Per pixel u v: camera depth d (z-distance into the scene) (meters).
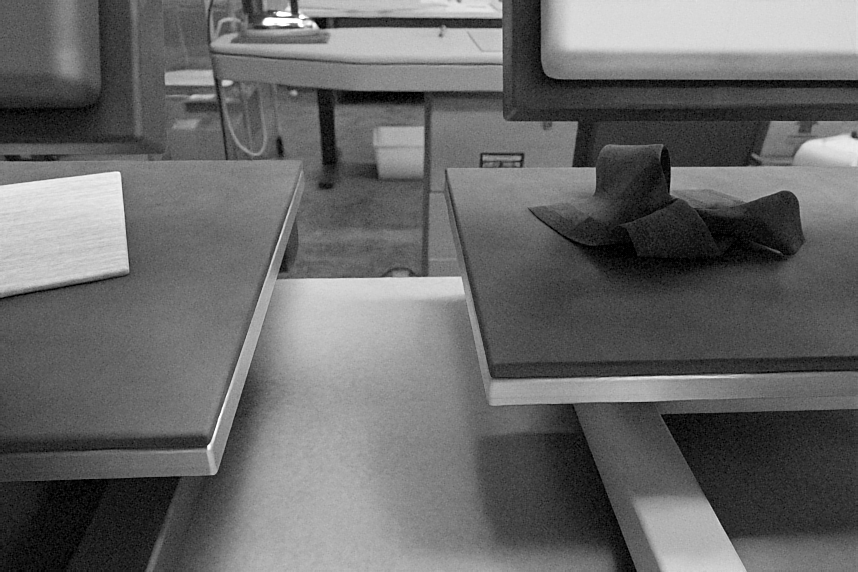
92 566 0.348
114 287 0.397
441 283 0.721
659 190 0.466
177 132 2.807
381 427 0.516
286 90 4.999
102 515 0.377
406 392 0.555
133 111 0.215
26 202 0.494
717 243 0.448
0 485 0.458
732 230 0.450
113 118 0.215
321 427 0.515
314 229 2.788
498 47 1.653
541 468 0.480
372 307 0.675
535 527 0.433
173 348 0.342
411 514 0.441
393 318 0.657
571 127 1.738
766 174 0.592
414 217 2.915
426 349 0.610
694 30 0.239
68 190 0.517
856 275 0.424
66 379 0.318
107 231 0.451
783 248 0.443
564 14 0.237
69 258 0.415
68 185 0.526
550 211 0.506
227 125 1.958
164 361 0.332
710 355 0.343
